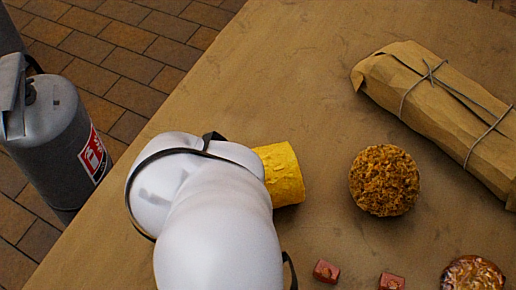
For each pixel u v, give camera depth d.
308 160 0.730
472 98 0.689
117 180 0.722
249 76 0.830
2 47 1.740
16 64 0.889
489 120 0.663
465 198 0.682
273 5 0.934
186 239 0.271
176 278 0.269
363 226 0.665
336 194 0.695
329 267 0.613
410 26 0.889
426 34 0.876
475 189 0.689
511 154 0.633
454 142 0.675
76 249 0.659
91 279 0.633
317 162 0.727
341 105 0.787
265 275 0.272
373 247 0.647
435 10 0.914
